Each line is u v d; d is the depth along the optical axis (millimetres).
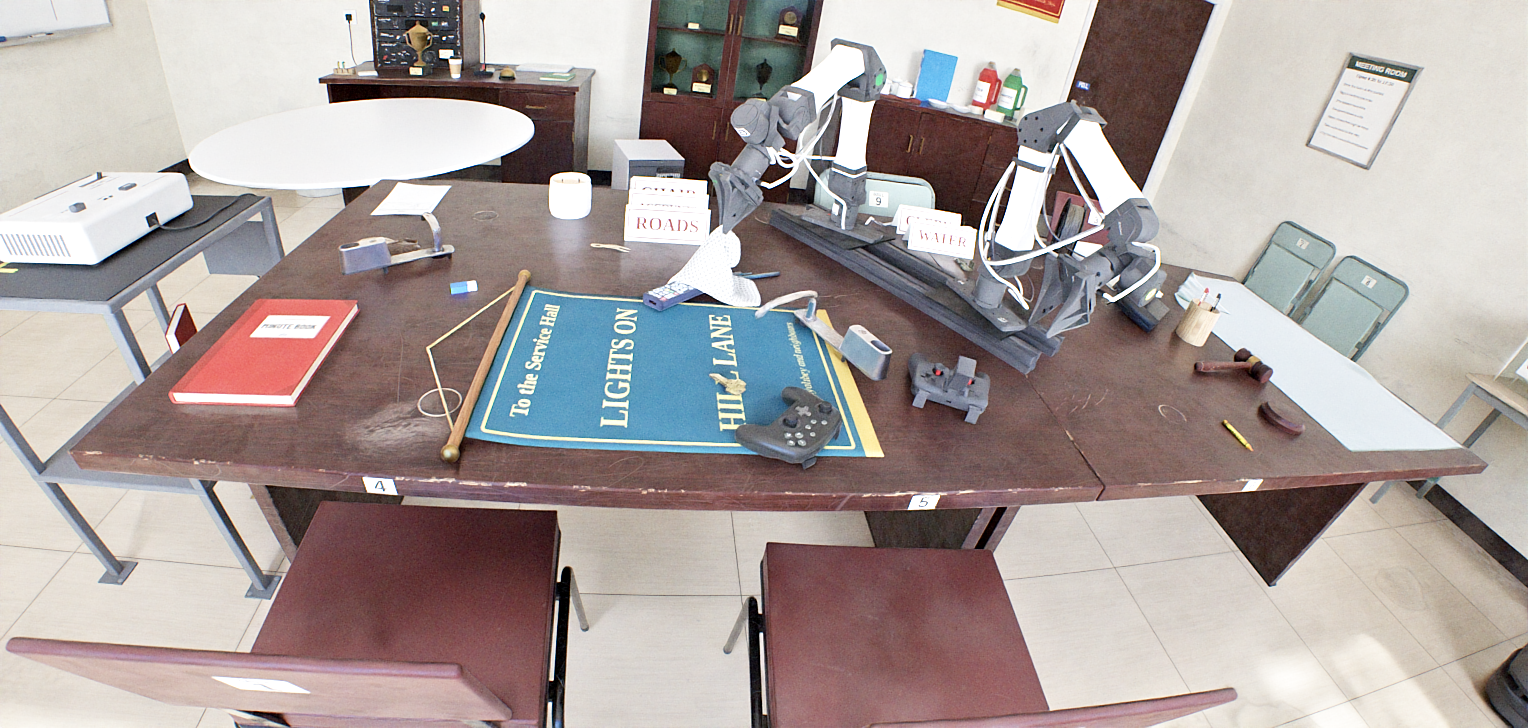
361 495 1249
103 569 1093
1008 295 1424
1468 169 2173
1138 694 1355
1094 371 1182
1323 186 2941
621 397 867
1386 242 2587
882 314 1218
